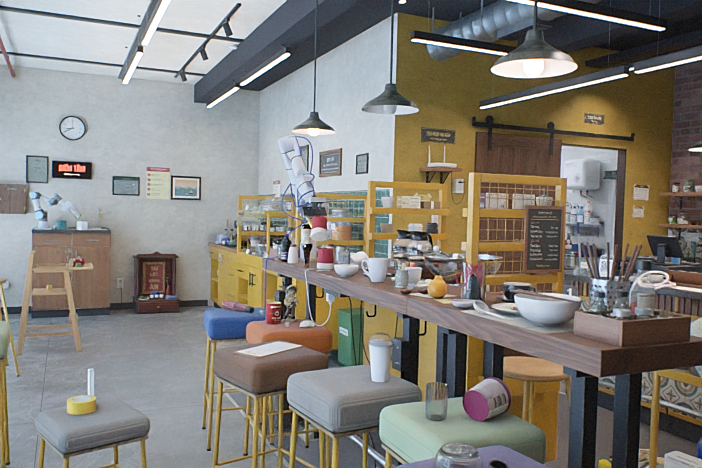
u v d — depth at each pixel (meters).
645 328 1.530
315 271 3.159
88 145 7.920
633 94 6.309
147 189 8.237
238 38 6.072
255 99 8.782
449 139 5.429
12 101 7.549
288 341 3.136
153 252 8.309
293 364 2.573
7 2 5.158
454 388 2.167
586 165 7.313
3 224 7.571
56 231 7.373
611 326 1.526
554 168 5.871
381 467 3.337
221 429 3.849
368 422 2.116
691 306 3.844
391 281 2.791
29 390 4.552
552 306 1.696
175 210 8.401
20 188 7.556
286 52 5.205
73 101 7.825
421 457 1.742
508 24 4.245
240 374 2.540
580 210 7.733
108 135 8.012
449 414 1.903
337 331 5.461
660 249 4.479
